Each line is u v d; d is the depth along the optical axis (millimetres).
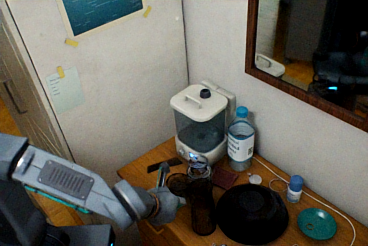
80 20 1044
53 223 2180
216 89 1339
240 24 1096
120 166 1478
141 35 1218
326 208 1117
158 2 1198
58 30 1017
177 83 1458
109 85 1233
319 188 1174
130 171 1314
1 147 614
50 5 968
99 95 1226
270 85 1121
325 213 1084
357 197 1057
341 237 1036
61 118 1170
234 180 1226
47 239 880
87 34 1081
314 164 1137
